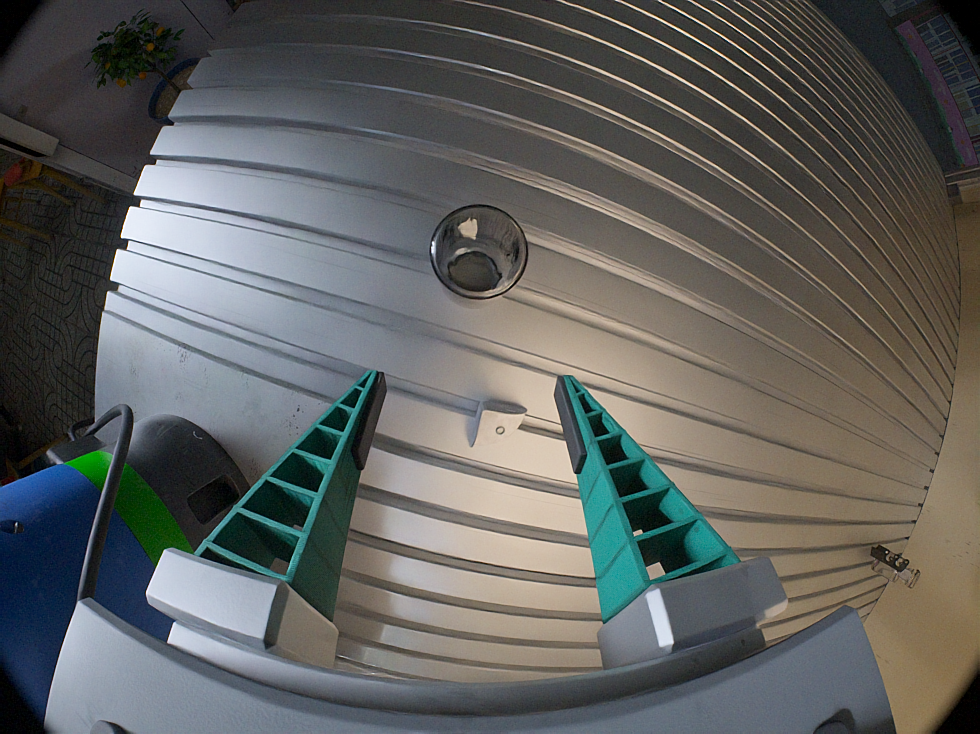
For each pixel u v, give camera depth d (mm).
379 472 213
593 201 217
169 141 174
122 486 110
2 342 762
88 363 901
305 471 73
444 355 210
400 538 218
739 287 225
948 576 184
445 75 193
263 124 194
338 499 68
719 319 238
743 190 225
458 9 187
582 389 100
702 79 208
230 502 180
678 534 61
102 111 485
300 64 181
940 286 273
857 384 250
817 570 272
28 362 826
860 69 225
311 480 75
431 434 213
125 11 305
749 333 242
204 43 742
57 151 381
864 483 268
